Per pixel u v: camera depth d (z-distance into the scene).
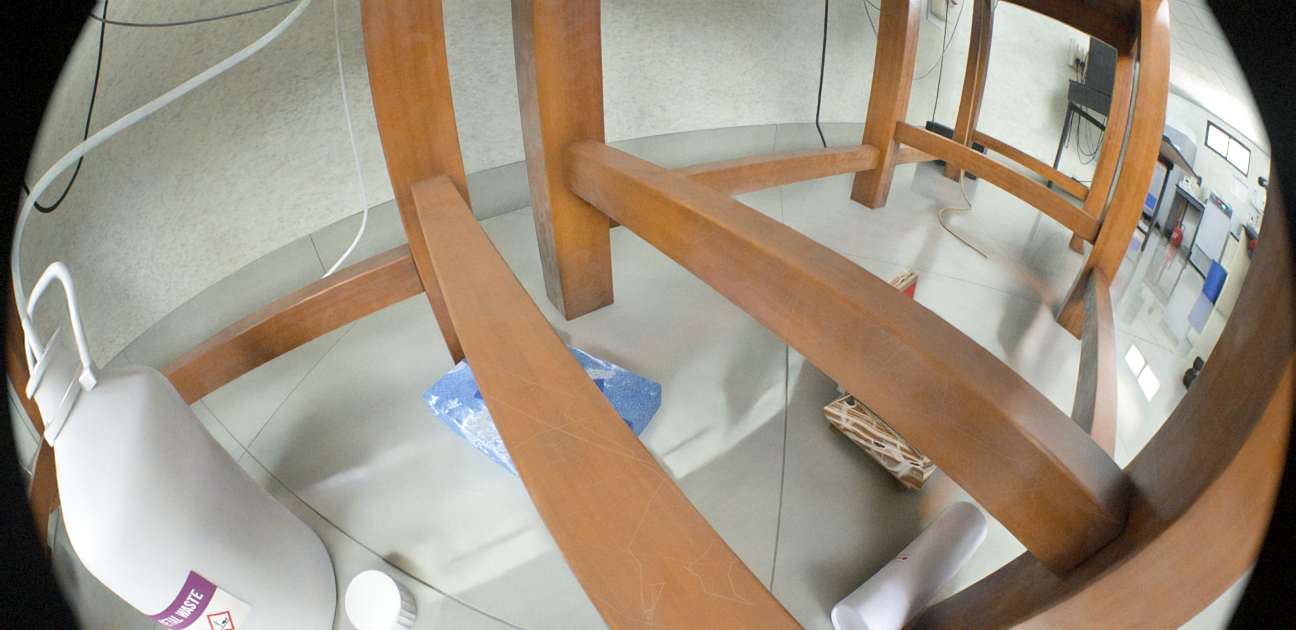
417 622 0.225
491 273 0.183
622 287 0.566
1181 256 1.662
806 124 1.125
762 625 0.073
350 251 0.567
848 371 0.182
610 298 0.526
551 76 0.322
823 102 1.124
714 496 0.328
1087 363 0.262
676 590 0.081
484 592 0.255
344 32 0.398
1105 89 0.816
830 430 0.377
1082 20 0.416
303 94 0.415
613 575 0.084
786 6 0.829
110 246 0.212
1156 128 0.190
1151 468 0.063
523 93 0.356
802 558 0.279
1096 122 1.109
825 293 0.178
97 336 0.220
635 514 0.096
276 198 0.476
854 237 0.708
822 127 1.174
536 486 0.102
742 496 0.327
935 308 0.538
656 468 0.107
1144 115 0.204
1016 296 0.578
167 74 0.182
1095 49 0.758
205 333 0.458
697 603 0.078
